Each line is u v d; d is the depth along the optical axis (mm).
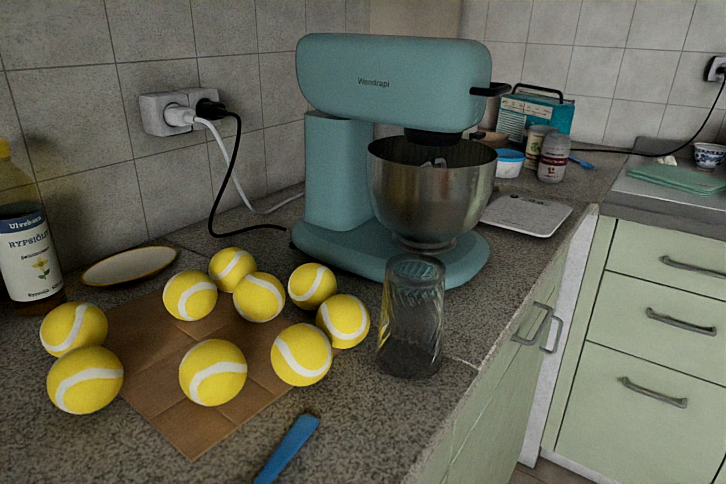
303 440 453
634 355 1179
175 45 794
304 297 626
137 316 636
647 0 1377
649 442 1236
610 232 1110
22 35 613
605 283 1157
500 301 695
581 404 1308
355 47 675
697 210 1049
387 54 650
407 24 1397
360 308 568
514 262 807
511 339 793
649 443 1237
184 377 466
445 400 514
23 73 624
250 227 886
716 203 1087
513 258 820
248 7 898
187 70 825
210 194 937
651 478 1268
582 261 1172
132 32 729
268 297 595
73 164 706
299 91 1075
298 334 502
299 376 492
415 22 1432
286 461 429
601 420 1291
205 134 891
